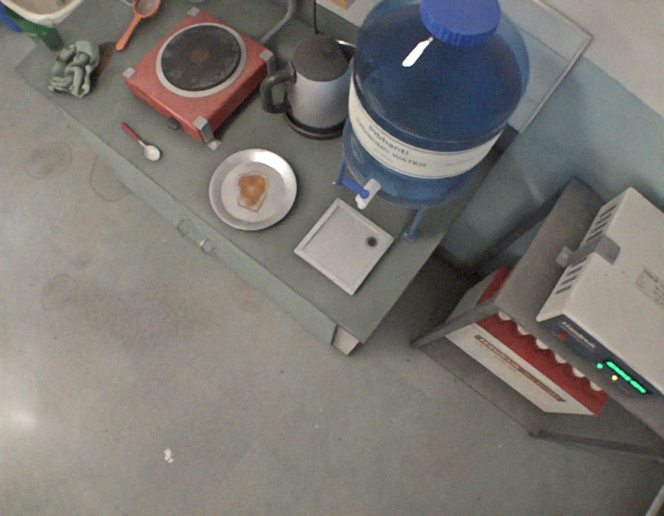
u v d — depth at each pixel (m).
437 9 0.571
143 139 1.118
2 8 1.991
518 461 1.758
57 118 2.074
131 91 1.120
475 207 1.456
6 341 1.834
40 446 1.739
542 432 1.677
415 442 1.775
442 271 1.929
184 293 1.894
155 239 1.944
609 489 1.727
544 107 0.929
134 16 1.207
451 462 1.757
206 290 1.898
